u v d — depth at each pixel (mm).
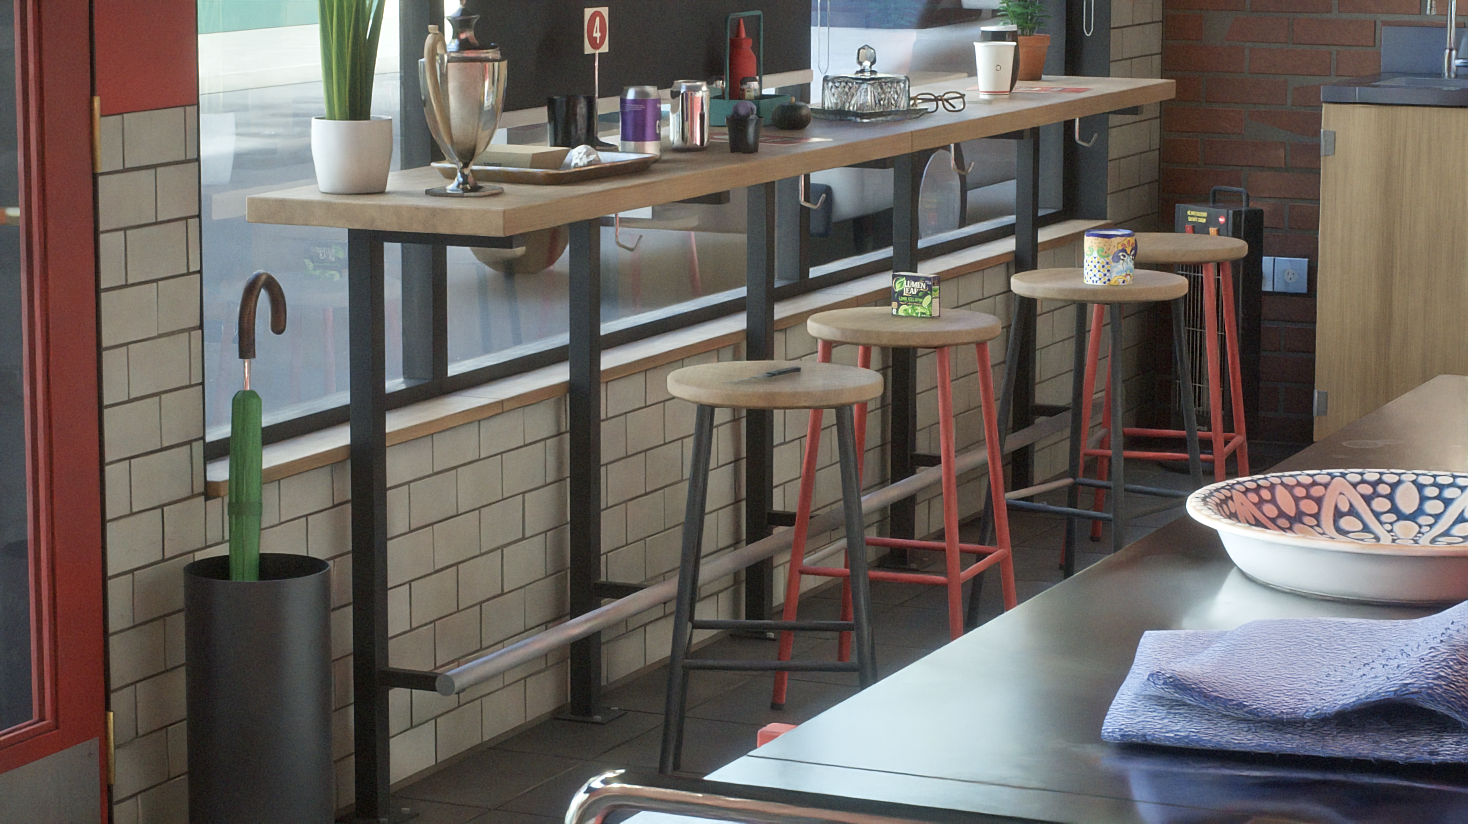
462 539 5811
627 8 6375
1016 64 7457
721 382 5489
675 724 5479
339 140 5314
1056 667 1479
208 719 4942
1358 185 8214
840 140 6313
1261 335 8914
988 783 1299
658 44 6499
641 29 6432
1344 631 1440
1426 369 8208
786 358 6943
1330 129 8222
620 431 6307
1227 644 1418
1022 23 7877
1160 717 1357
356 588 5448
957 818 1029
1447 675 1321
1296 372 8891
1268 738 1336
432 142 5818
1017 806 1267
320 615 4959
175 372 5020
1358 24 8705
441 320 5885
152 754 5032
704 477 5687
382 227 5227
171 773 5078
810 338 7043
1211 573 1669
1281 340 8898
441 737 5790
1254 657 1397
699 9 6645
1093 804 1270
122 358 4899
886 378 7415
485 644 5907
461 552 5810
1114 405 6647
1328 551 1600
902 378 7362
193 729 4970
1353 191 8220
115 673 4935
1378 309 8235
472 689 5876
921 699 1424
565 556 6148
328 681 4996
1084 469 8576
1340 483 1756
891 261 7637
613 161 5778
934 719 1392
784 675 6201
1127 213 8759
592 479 6075
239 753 4931
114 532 4909
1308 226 8828
